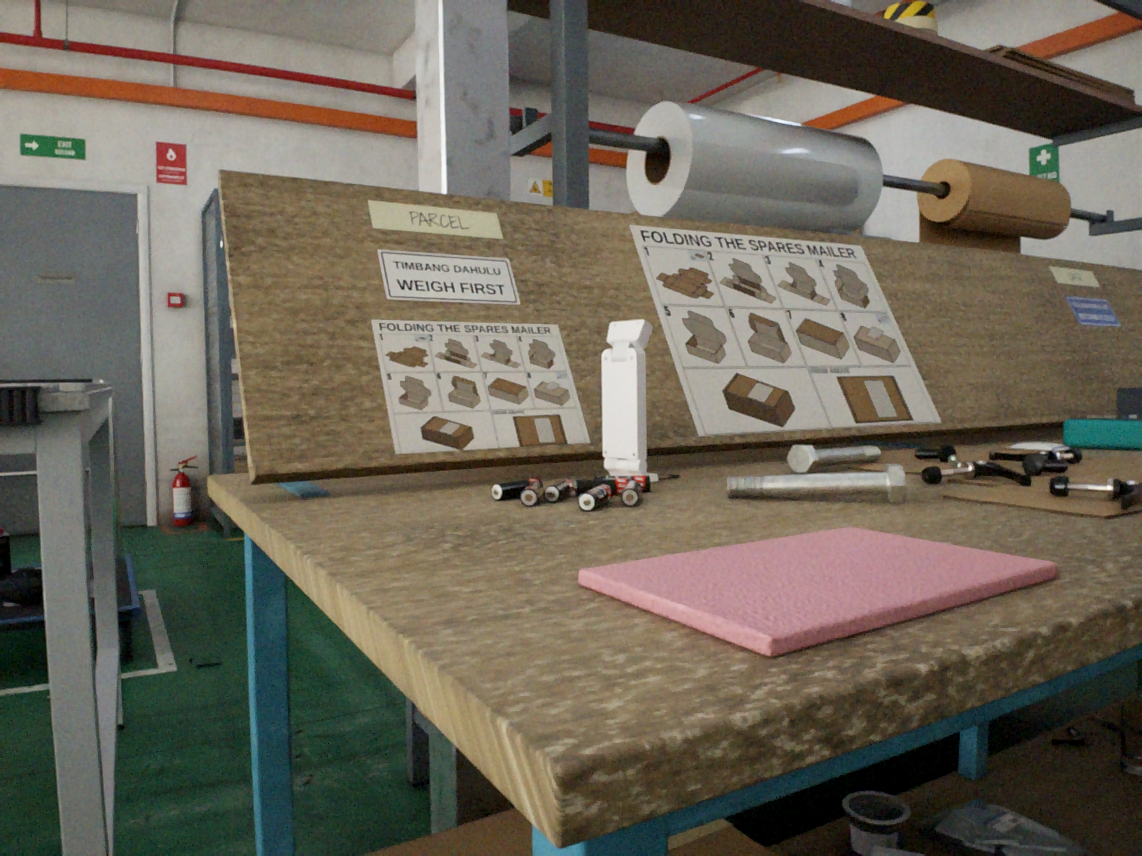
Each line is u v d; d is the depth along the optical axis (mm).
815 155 1486
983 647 300
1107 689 2291
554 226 981
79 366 5008
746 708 249
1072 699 2233
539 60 6021
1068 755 1531
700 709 248
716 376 986
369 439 752
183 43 5230
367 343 797
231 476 876
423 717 1768
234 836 1627
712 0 1420
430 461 751
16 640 2870
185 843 1596
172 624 3083
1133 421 1020
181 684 2466
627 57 5986
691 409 943
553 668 284
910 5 1775
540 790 219
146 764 1937
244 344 741
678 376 959
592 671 281
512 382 850
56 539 990
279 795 863
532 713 247
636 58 6007
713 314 1033
